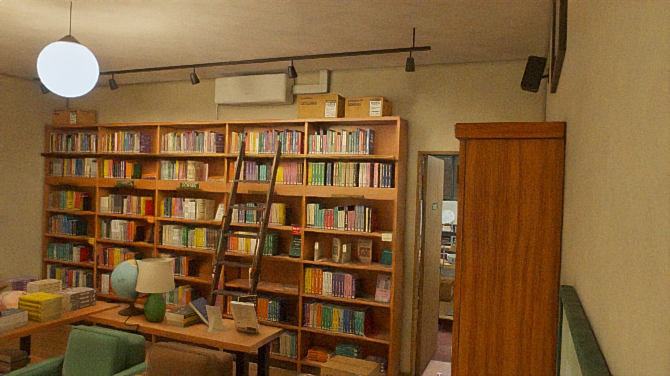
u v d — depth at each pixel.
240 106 5.122
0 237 5.375
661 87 0.361
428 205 4.593
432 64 4.351
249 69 4.791
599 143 0.694
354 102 4.331
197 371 2.695
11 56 4.519
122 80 5.523
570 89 1.303
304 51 4.068
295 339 4.567
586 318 0.763
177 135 5.129
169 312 3.242
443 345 5.458
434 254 4.975
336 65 4.515
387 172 4.236
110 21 3.423
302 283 4.512
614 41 0.587
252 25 3.428
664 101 0.351
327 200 4.725
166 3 3.040
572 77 1.245
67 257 5.733
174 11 3.183
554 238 1.444
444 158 11.496
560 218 1.438
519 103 4.070
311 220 4.513
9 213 5.463
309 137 4.521
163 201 5.175
